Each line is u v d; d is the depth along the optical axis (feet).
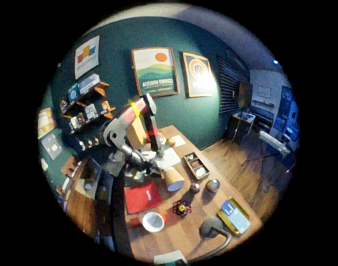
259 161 2.413
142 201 0.792
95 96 1.513
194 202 0.728
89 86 0.975
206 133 4.604
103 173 3.116
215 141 5.643
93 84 1.031
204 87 2.864
